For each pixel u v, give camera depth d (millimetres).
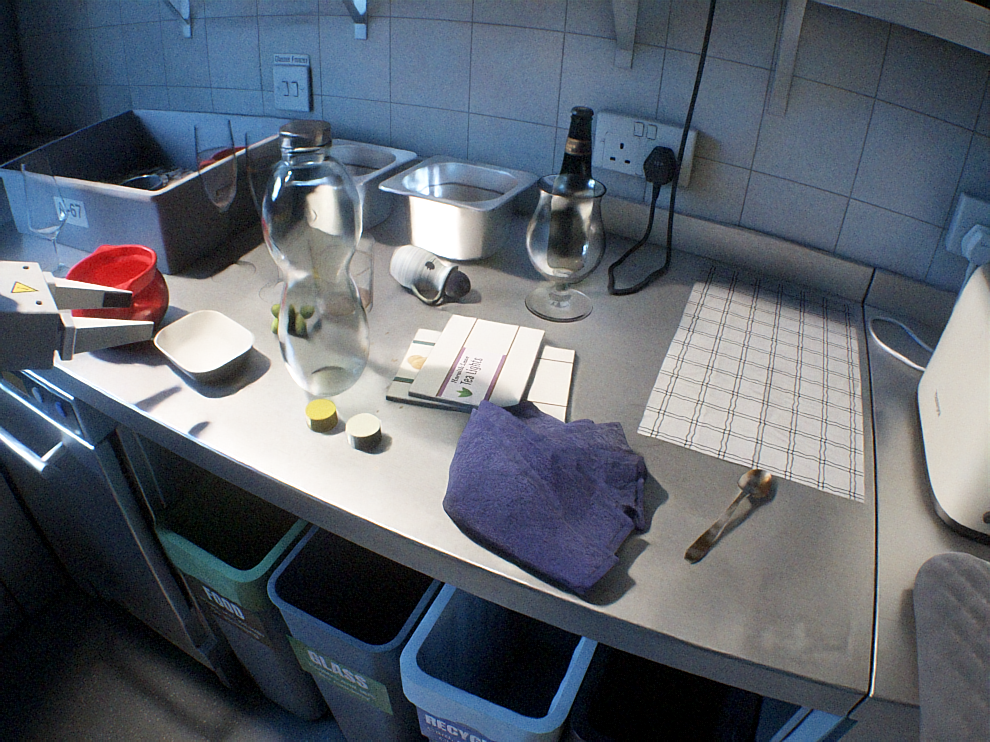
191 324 716
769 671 433
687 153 873
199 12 1093
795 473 594
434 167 946
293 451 590
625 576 498
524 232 991
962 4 339
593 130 939
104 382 651
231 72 1145
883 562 505
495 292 840
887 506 560
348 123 1107
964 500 509
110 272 739
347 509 539
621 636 478
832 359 758
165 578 962
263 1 1029
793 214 877
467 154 1048
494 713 701
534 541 487
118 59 1246
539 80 929
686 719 998
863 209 825
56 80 1374
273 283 836
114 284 753
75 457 823
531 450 526
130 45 1209
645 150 896
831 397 695
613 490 534
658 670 1282
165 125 1137
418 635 782
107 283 745
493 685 1232
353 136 1118
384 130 1086
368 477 571
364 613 1128
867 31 693
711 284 891
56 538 1220
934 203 769
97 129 1083
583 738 677
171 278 840
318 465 578
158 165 1201
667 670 1273
